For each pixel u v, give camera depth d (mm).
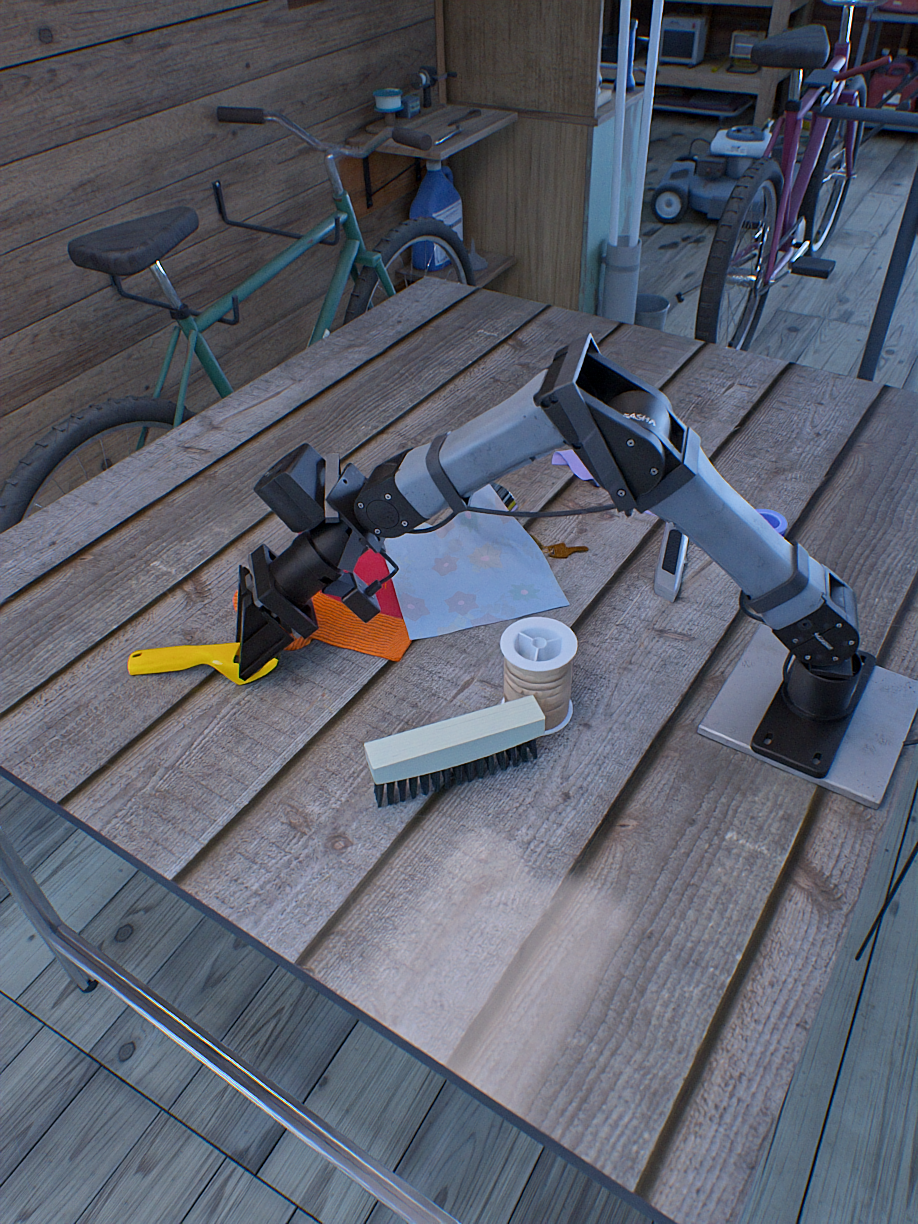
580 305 2963
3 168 1657
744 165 4327
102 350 1975
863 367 2509
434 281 1799
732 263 2127
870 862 819
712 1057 699
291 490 887
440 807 875
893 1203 1390
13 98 1631
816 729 905
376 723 956
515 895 804
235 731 953
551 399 738
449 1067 698
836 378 1470
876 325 2425
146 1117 1507
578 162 2683
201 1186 1430
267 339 2421
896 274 2324
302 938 779
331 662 1024
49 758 933
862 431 1351
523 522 1207
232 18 1987
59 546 1196
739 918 783
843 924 776
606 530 1190
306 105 2265
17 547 1197
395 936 779
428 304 1720
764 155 2085
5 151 1650
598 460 756
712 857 827
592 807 871
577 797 880
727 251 1897
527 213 2862
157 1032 1610
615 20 5991
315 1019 1620
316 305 2551
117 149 1847
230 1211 1404
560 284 2954
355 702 978
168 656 1002
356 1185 1427
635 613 1070
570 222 2808
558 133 2661
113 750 938
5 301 1744
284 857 839
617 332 1612
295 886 816
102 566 1162
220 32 1971
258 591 917
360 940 777
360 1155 1261
